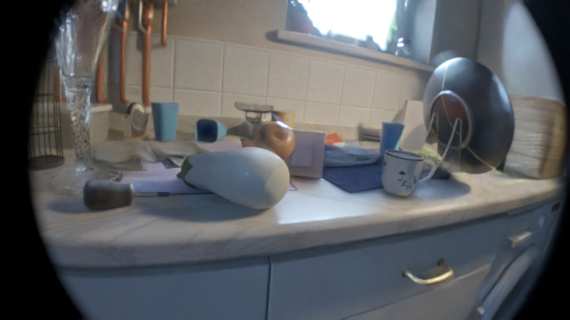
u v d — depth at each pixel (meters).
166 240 0.217
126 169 0.360
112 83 0.645
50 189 0.258
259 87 0.805
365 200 0.357
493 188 0.487
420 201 0.374
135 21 0.632
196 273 0.262
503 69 1.001
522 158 0.653
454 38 1.072
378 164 0.583
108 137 0.578
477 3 1.080
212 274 0.270
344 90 0.921
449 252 0.441
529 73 0.886
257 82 0.798
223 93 0.769
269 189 0.257
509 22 0.943
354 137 0.978
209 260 0.238
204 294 0.272
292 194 0.350
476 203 0.395
